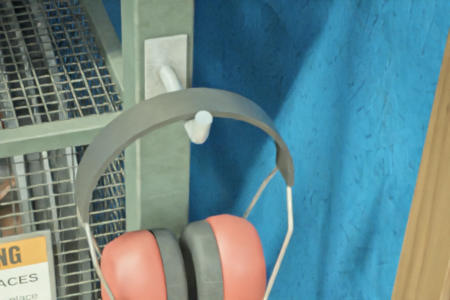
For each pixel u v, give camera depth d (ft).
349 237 3.166
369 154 2.914
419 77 2.547
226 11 3.937
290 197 2.399
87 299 3.536
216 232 2.463
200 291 2.470
